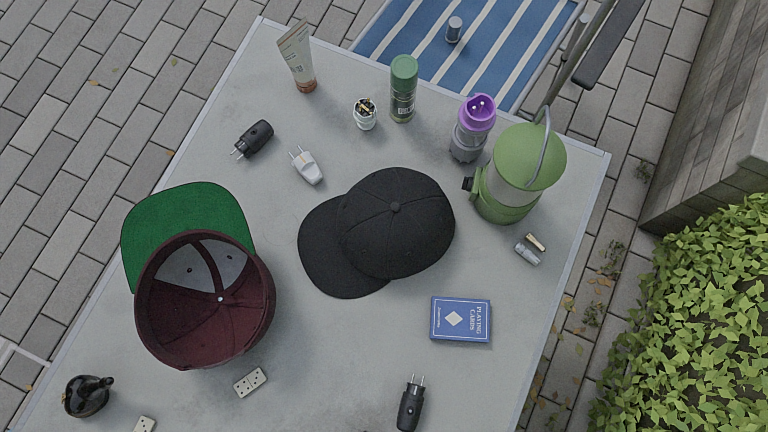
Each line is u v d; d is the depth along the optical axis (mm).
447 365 834
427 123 947
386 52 1260
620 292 1565
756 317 973
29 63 1772
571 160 927
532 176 670
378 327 850
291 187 914
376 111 911
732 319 1037
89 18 1823
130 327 850
